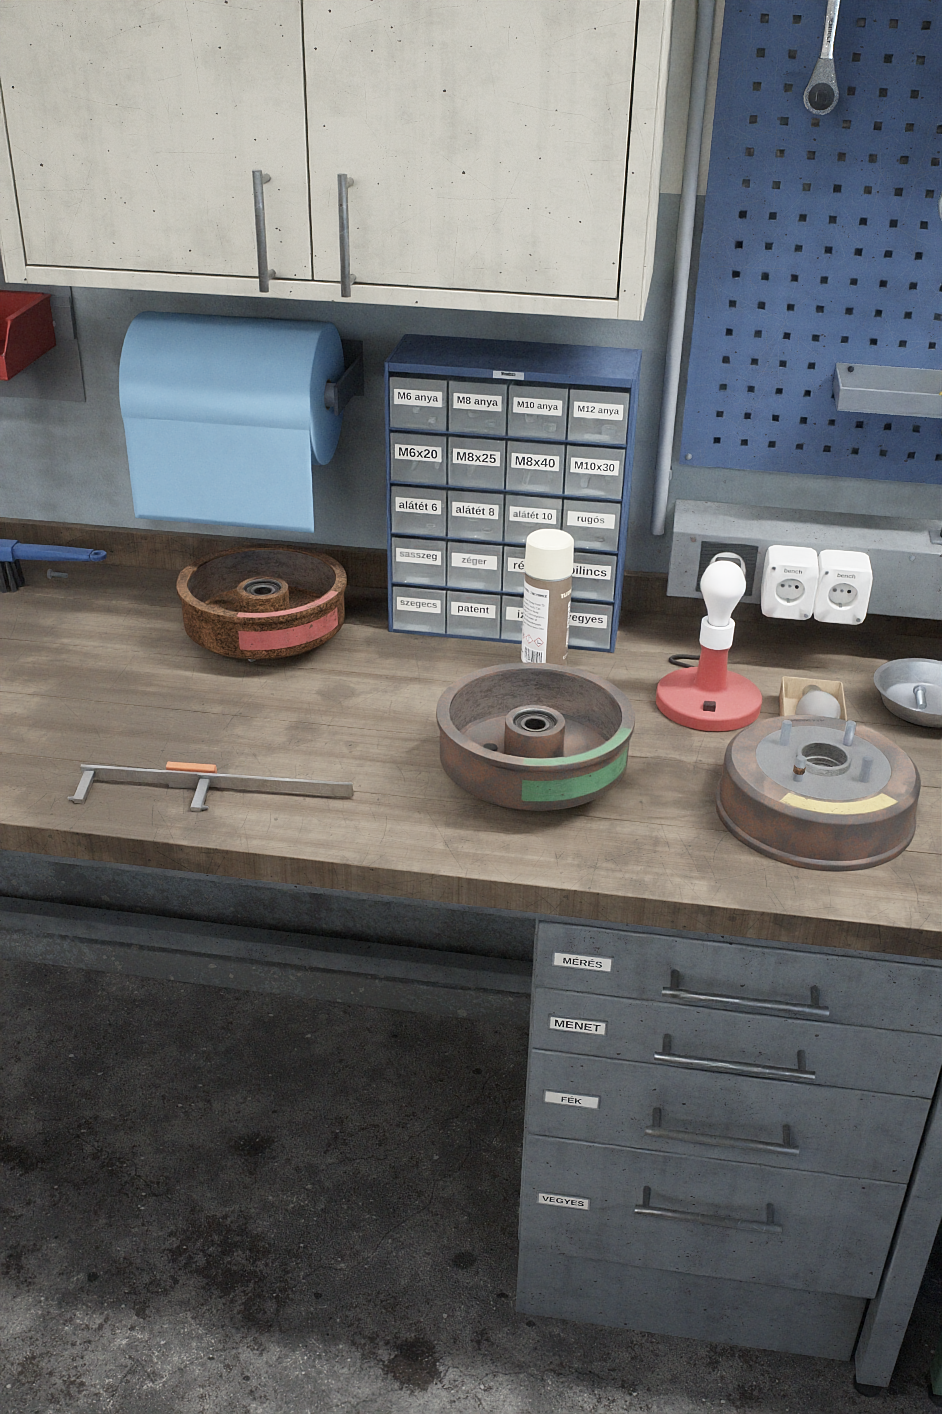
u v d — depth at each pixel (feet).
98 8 4.984
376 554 6.834
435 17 4.826
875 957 5.023
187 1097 7.895
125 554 7.063
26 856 5.429
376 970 8.020
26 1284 6.819
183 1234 7.092
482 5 4.782
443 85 4.941
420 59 4.907
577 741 5.519
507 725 5.300
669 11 4.896
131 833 5.135
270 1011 8.503
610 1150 5.785
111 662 6.236
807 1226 5.842
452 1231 7.143
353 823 5.219
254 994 8.628
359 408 6.512
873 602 6.191
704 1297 6.456
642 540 6.636
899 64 5.332
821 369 6.004
